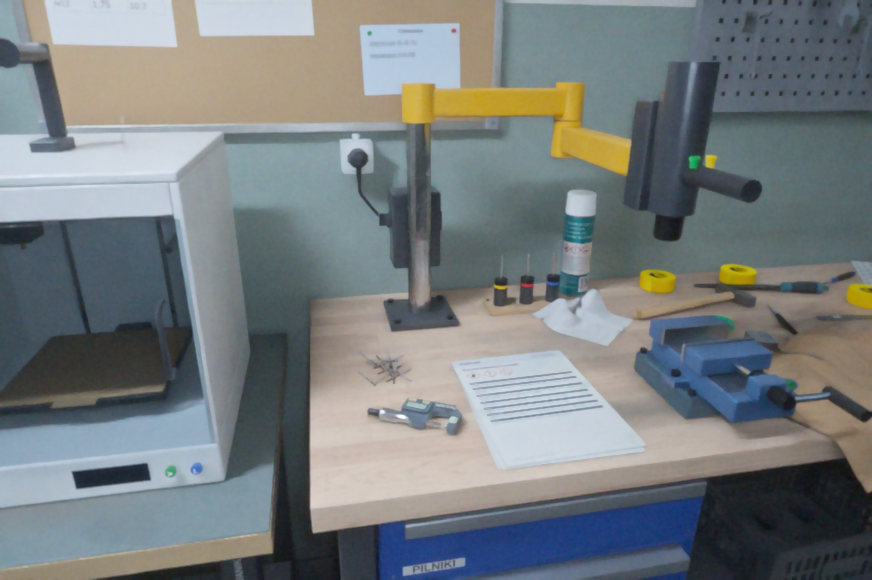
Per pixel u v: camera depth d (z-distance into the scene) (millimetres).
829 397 789
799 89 1367
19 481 806
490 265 1402
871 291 1334
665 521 895
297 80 1159
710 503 1511
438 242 1220
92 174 686
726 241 1510
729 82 1327
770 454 837
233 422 978
